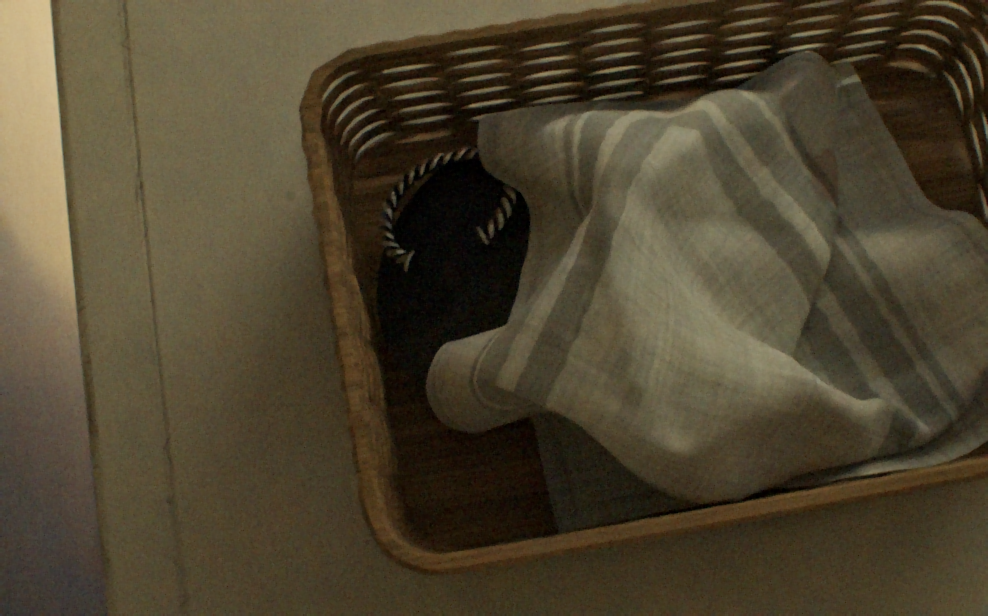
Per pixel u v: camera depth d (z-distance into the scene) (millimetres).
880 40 943
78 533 1664
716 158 873
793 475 888
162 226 945
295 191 950
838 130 953
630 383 810
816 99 912
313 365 932
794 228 894
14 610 1369
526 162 882
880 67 961
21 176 1619
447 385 862
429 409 923
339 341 833
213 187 950
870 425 885
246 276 941
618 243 806
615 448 827
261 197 949
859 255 908
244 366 932
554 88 931
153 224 946
